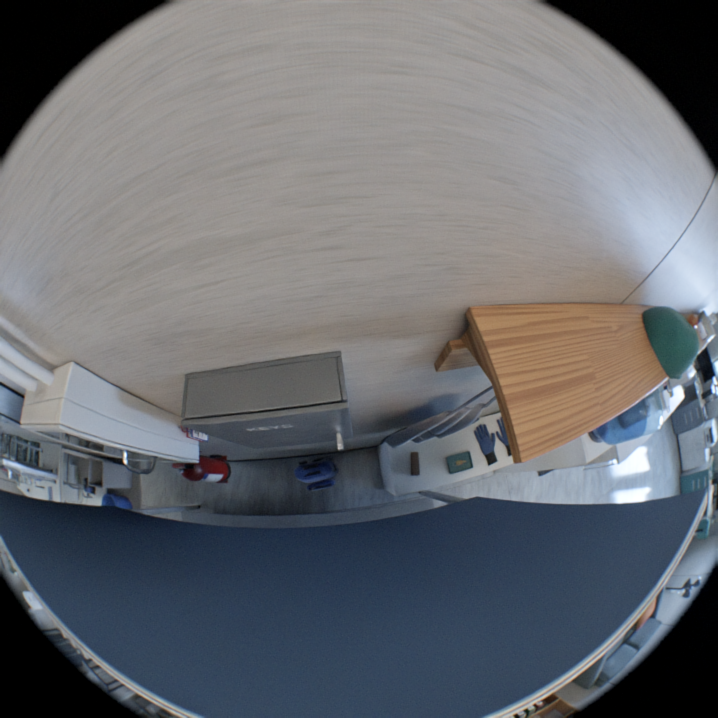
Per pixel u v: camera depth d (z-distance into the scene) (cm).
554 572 17.0
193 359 30.6
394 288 24.7
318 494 166.4
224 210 13.5
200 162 9.7
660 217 10.2
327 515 140.5
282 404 31.8
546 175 12.0
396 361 41.9
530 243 19.4
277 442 50.8
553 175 11.8
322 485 152.0
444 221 17.3
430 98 8.1
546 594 13.7
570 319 28.5
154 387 36.3
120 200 9.2
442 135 10.5
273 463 175.8
